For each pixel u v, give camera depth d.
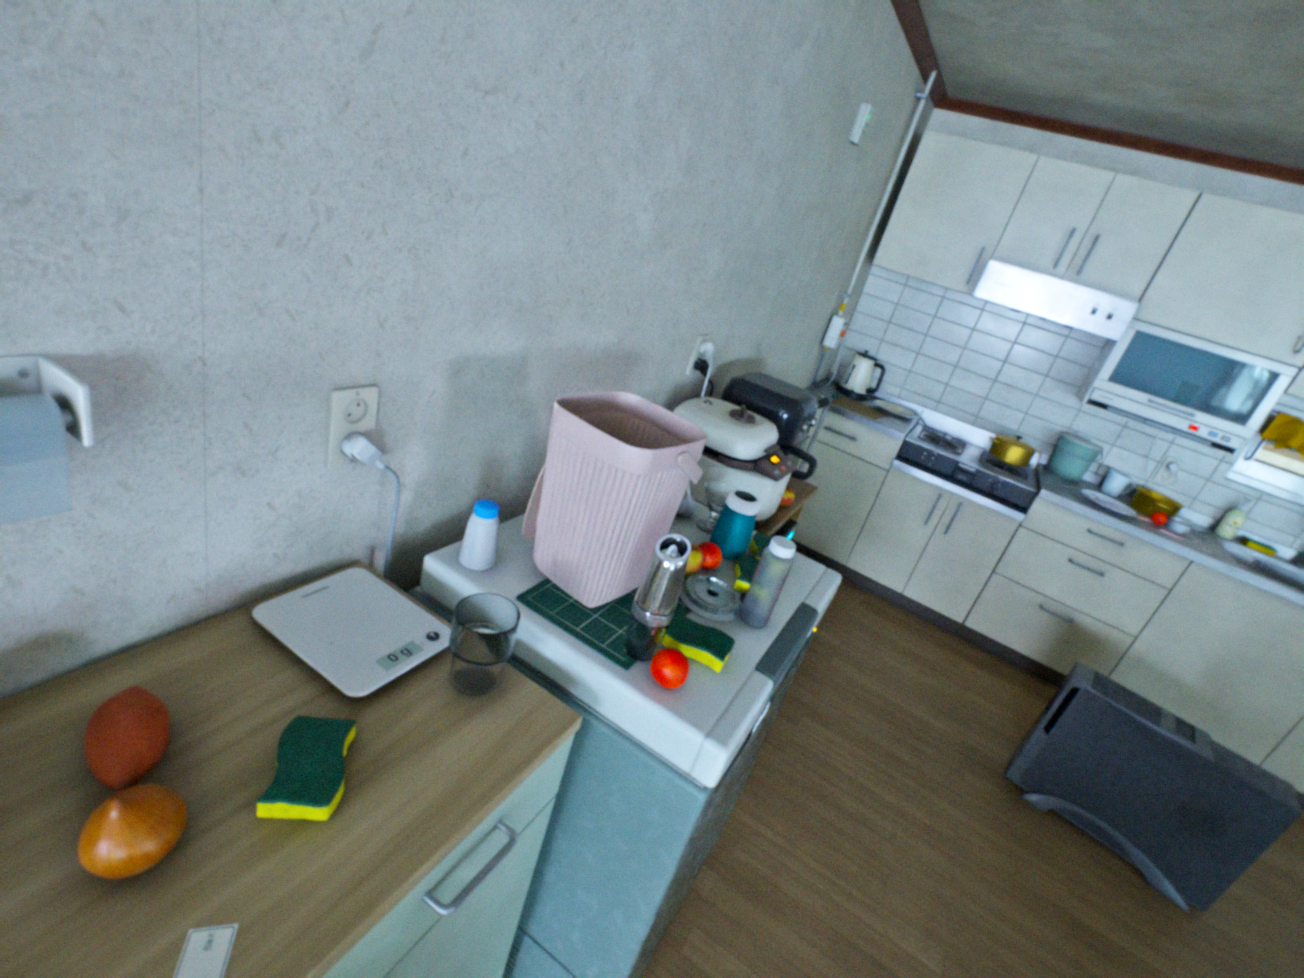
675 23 1.135
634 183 1.234
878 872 1.767
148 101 0.563
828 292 2.816
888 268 3.007
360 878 0.598
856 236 2.819
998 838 2.001
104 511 0.674
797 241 2.182
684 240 1.500
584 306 1.266
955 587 2.977
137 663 0.736
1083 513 2.629
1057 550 2.736
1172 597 2.576
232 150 0.634
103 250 0.580
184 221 0.625
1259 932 1.953
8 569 0.622
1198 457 2.868
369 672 0.796
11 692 0.671
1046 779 2.158
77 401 0.550
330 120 0.702
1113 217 2.565
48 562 0.649
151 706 0.627
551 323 1.198
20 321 0.552
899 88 2.435
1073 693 2.070
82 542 0.669
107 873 0.523
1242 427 2.529
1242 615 2.479
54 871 0.537
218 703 0.719
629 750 0.911
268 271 0.714
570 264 1.171
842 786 2.014
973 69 2.510
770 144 1.677
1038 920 1.771
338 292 0.797
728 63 1.338
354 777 0.686
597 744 0.939
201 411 0.716
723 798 1.171
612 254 1.272
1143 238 2.536
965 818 2.038
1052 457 3.016
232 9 0.586
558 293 1.177
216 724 0.696
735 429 1.569
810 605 1.232
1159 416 2.650
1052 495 2.668
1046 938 1.727
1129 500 2.960
